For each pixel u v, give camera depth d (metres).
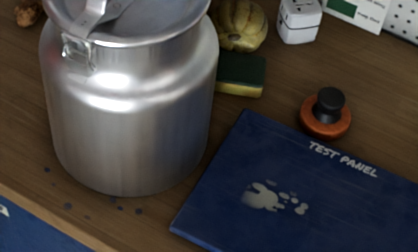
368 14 1.082
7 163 0.919
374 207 0.901
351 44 1.136
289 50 1.112
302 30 1.098
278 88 1.055
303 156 0.948
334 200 0.904
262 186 0.908
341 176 0.931
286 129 0.977
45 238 0.972
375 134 1.011
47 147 0.943
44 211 0.882
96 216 0.878
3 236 1.076
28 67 1.038
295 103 1.038
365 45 1.138
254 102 1.031
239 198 0.893
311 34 1.114
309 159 0.945
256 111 1.020
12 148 0.936
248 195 0.897
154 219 0.884
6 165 0.917
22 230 1.003
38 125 0.967
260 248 0.847
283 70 1.081
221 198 0.891
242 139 0.958
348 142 0.997
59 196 0.893
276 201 0.894
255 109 1.022
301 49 1.116
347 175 0.933
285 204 0.893
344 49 1.126
